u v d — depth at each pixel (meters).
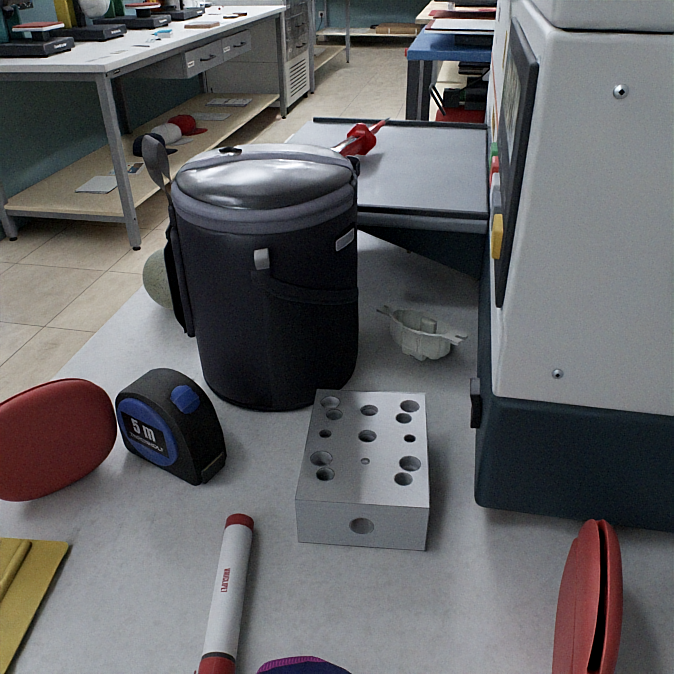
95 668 0.298
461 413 0.458
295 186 0.384
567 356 0.294
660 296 0.268
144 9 3.216
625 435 0.313
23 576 0.337
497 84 0.600
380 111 4.893
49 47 2.432
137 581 0.340
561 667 0.261
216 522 0.375
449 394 0.478
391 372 0.503
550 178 0.250
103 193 2.837
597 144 0.239
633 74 0.222
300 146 0.442
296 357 0.434
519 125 0.265
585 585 0.252
